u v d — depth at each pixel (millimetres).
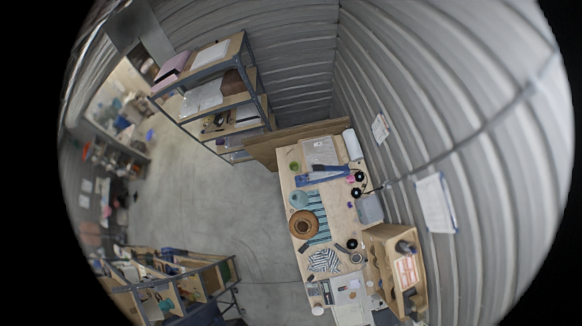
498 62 166
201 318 501
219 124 1457
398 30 522
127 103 2130
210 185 2055
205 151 2324
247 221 1842
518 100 125
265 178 2135
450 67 339
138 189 1849
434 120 485
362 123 1237
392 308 486
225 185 2069
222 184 2073
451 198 416
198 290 705
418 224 634
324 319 1137
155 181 1994
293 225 944
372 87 950
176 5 525
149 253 1008
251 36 1063
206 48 892
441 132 459
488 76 209
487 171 256
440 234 455
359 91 1146
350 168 1282
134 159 1750
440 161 478
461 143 348
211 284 906
